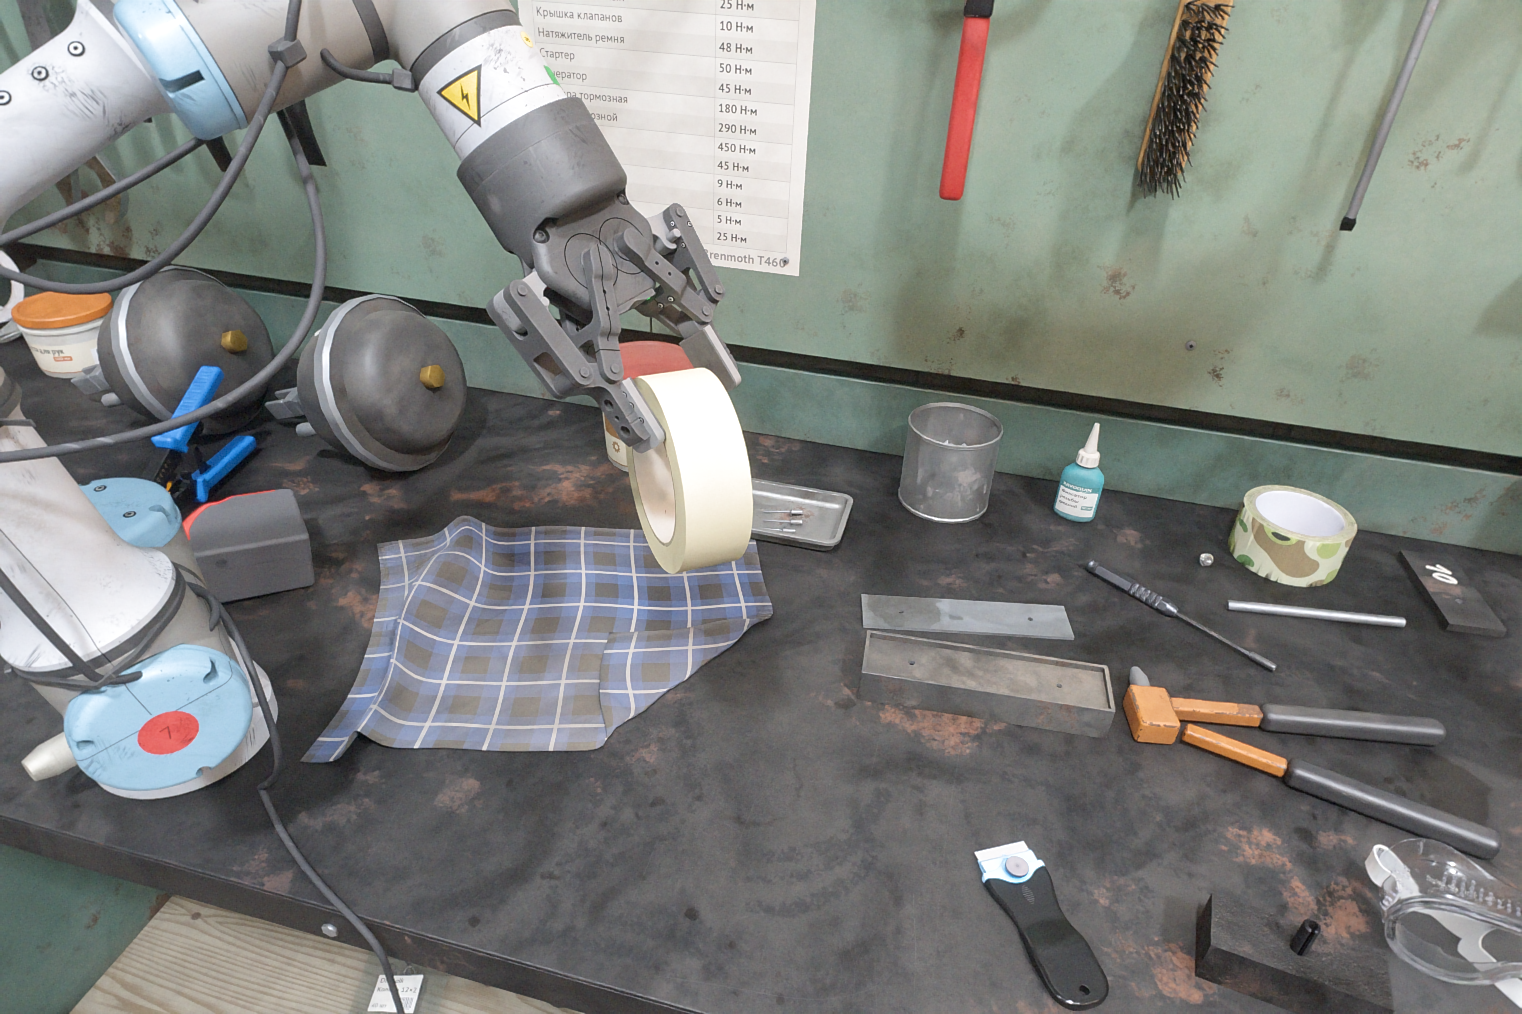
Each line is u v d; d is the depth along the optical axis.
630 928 0.612
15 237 0.464
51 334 1.172
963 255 0.965
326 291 1.239
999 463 1.099
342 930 0.628
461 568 0.875
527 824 0.675
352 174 1.091
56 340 1.179
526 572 0.913
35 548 0.470
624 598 0.887
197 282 1.053
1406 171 0.829
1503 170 0.811
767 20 0.894
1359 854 0.681
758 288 1.040
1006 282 0.968
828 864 0.658
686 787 0.708
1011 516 1.030
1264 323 0.926
